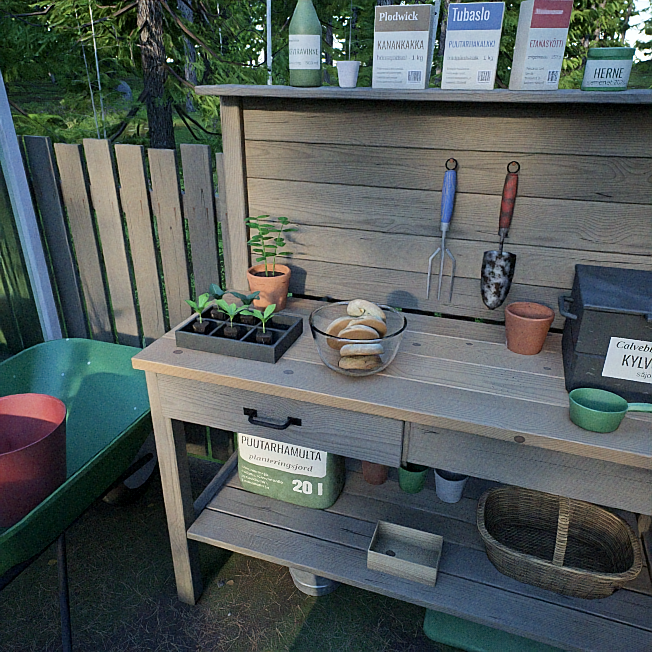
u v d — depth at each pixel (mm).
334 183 1477
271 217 1566
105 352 1867
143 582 1703
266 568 1750
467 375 1209
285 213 1547
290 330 1313
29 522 1168
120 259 1923
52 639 1538
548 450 1056
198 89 1338
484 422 1049
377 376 1202
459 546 1471
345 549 1458
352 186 1453
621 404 1037
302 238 1561
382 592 1356
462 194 1372
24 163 1895
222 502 1611
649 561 1466
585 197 1287
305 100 1404
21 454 1352
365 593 1671
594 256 1332
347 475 1720
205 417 1284
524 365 1252
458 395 1135
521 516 1533
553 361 1271
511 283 1423
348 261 1543
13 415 1570
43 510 1236
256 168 1521
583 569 1274
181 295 1901
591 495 1065
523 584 1367
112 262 1940
